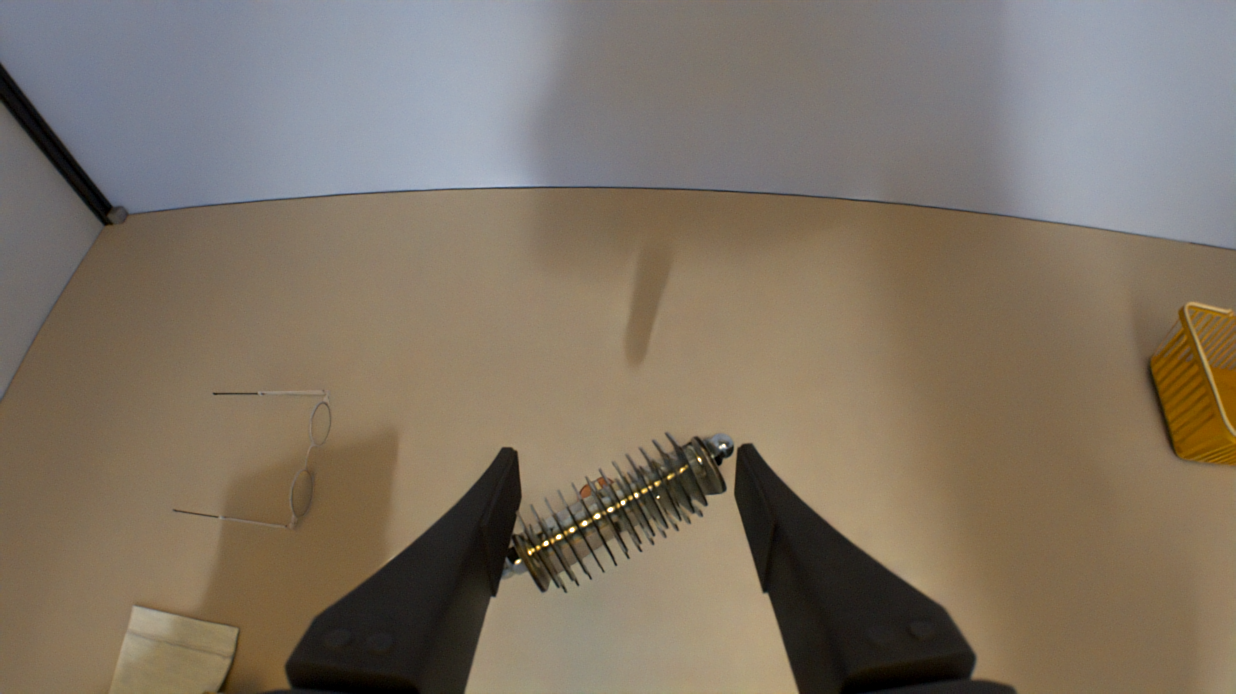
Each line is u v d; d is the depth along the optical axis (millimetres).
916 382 448
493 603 365
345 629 83
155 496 401
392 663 78
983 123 463
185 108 478
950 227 544
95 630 336
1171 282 505
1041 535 371
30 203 479
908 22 394
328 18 412
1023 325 476
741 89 469
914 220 548
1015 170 502
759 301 495
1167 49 357
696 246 530
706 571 375
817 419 433
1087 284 503
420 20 420
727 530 390
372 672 76
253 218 579
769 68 448
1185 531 358
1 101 419
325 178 569
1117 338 465
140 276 542
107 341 493
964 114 459
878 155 513
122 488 404
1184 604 326
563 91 481
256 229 568
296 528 391
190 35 410
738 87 467
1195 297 493
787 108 481
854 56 428
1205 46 344
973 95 440
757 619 356
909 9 384
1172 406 418
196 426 438
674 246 530
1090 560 356
